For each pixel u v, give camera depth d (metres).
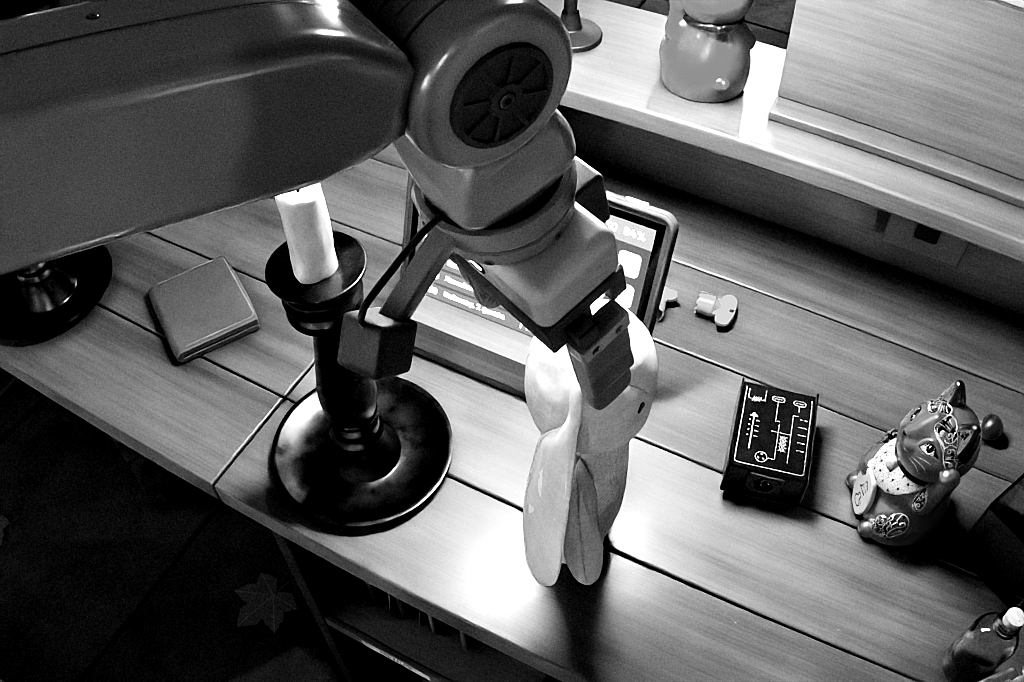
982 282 0.884
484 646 0.970
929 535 0.724
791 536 0.731
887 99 0.762
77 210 0.237
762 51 0.893
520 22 0.282
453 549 0.735
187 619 1.687
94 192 0.237
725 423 0.808
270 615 1.690
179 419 0.827
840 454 0.781
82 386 0.856
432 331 0.843
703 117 0.817
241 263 0.959
